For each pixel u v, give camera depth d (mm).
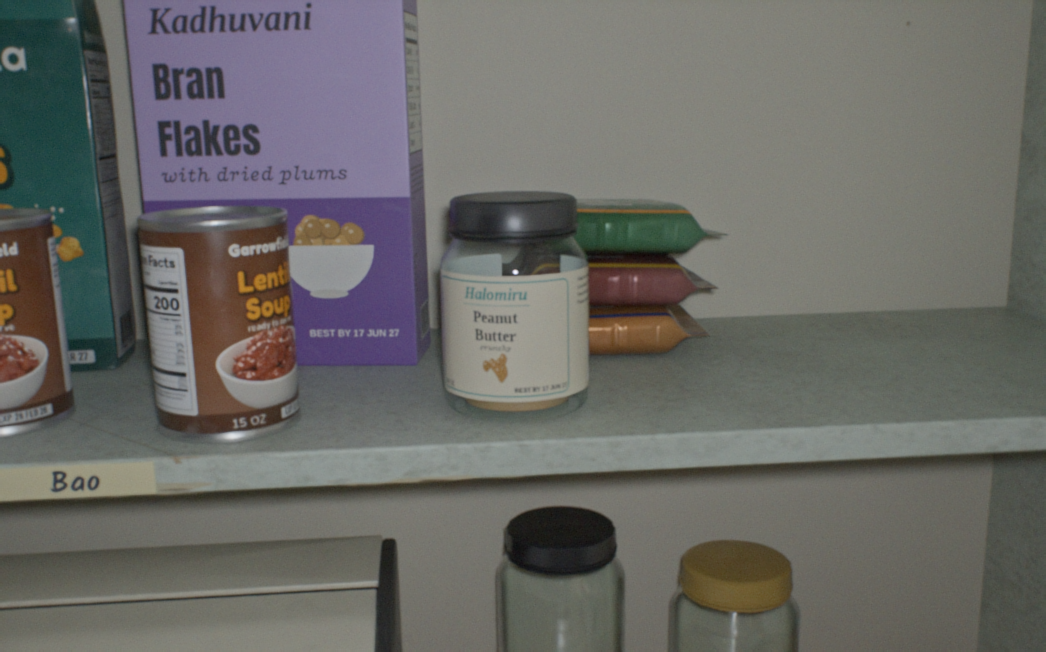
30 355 550
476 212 539
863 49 770
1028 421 546
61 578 673
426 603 839
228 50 640
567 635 856
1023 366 645
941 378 622
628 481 830
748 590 720
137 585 661
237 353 525
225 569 681
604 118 765
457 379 562
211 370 523
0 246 532
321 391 623
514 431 541
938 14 769
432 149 760
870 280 810
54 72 637
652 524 840
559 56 753
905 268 810
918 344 706
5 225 532
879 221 800
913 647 885
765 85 770
